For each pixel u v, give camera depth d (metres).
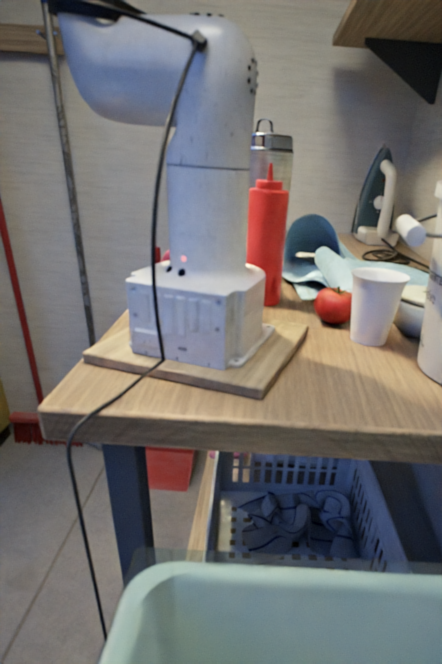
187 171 0.391
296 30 1.178
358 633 0.364
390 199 1.145
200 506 1.172
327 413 0.401
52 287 1.540
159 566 0.342
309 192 1.377
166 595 0.339
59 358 1.679
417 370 0.498
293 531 1.027
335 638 0.368
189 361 0.441
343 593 0.338
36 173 1.360
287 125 1.288
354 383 0.458
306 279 0.752
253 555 1.024
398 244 1.271
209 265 0.430
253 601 0.345
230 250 0.431
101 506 1.515
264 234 0.613
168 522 1.472
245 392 0.413
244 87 0.368
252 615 0.354
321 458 1.172
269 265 0.636
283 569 0.346
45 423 0.384
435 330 0.454
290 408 0.404
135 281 0.417
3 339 1.642
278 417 0.389
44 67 1.225
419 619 0.354
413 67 1.078
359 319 0.540
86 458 1.738
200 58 0.350
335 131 1.294
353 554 1.028
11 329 1.622
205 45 0.345
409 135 1.296
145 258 1.486
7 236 1.399
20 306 1.510
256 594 0.340
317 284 0.778
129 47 0.360
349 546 1.029
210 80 0.355
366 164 1.336
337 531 1.108
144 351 0.452
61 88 1.198
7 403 1.784
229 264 0.438
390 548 0.848
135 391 0.413
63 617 1.152
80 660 1.059
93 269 1.507
